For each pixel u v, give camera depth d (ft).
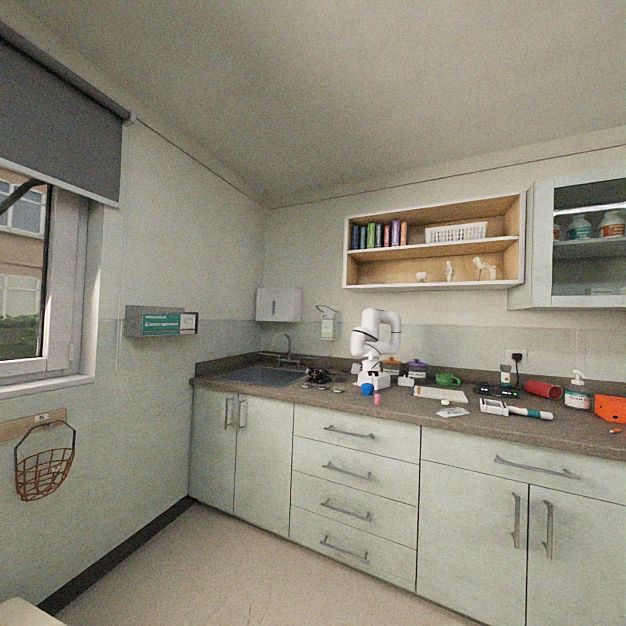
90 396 2.933
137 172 3.337
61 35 2.588
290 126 3.752
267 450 3.581
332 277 5.309
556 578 2.294
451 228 3.824
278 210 5.909
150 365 3.567
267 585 3.032
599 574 2.182
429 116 3.511
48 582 2.645
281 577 3.129
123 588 2.963
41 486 2.575
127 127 3.211
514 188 4.087
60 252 2.835
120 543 3.275
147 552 3.418
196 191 4.193
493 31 2.466
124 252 3.221
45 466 2.598
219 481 3.914
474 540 2.555
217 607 2.792
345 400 3.194
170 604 2.810
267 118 3.611
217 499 3.918
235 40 2.598
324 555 3.412
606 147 3.630
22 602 2.193
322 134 3.901
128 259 3.267
